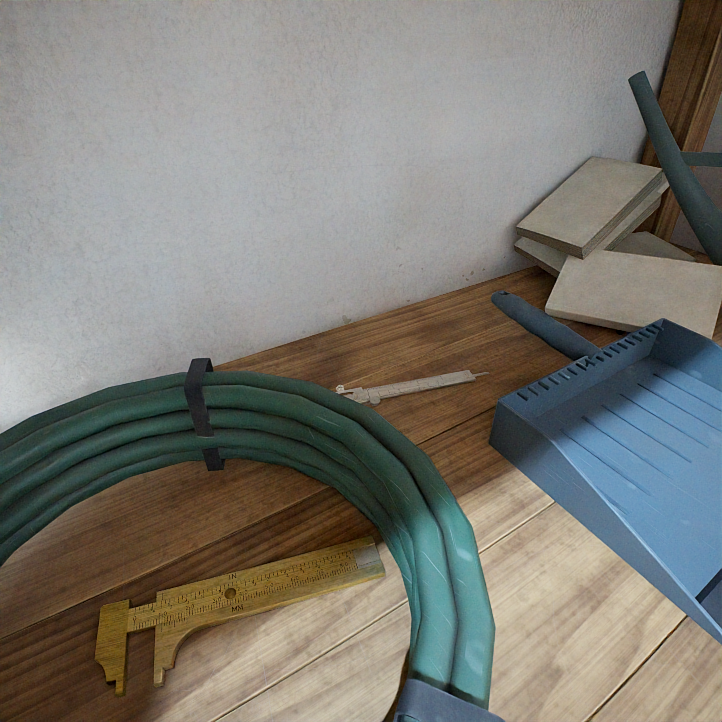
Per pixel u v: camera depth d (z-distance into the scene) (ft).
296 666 0.778
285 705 0.727
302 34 1.235
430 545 0.721
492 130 1.764
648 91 1.730
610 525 0.938
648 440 1.211
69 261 1.207
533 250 2.055
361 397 1.366
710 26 1.880
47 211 1.122
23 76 0.965
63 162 1.090
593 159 2.097
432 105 1.568
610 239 1.916
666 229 2.443
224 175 1.318
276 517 1.038
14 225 1.097
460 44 1.505
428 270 1.957
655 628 0.817
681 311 1.551
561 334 1.359
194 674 0.764
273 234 1.494
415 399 1.384
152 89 1.115
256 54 1.201
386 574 0.922
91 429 0.948
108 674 0.745
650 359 1.534
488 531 1.003
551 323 1.402
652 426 1.256
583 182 2.018
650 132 1.775
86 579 0.905
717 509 1.016
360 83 1.394
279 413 1.015
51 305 1.235
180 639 0.798
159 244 1.315
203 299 1.475
